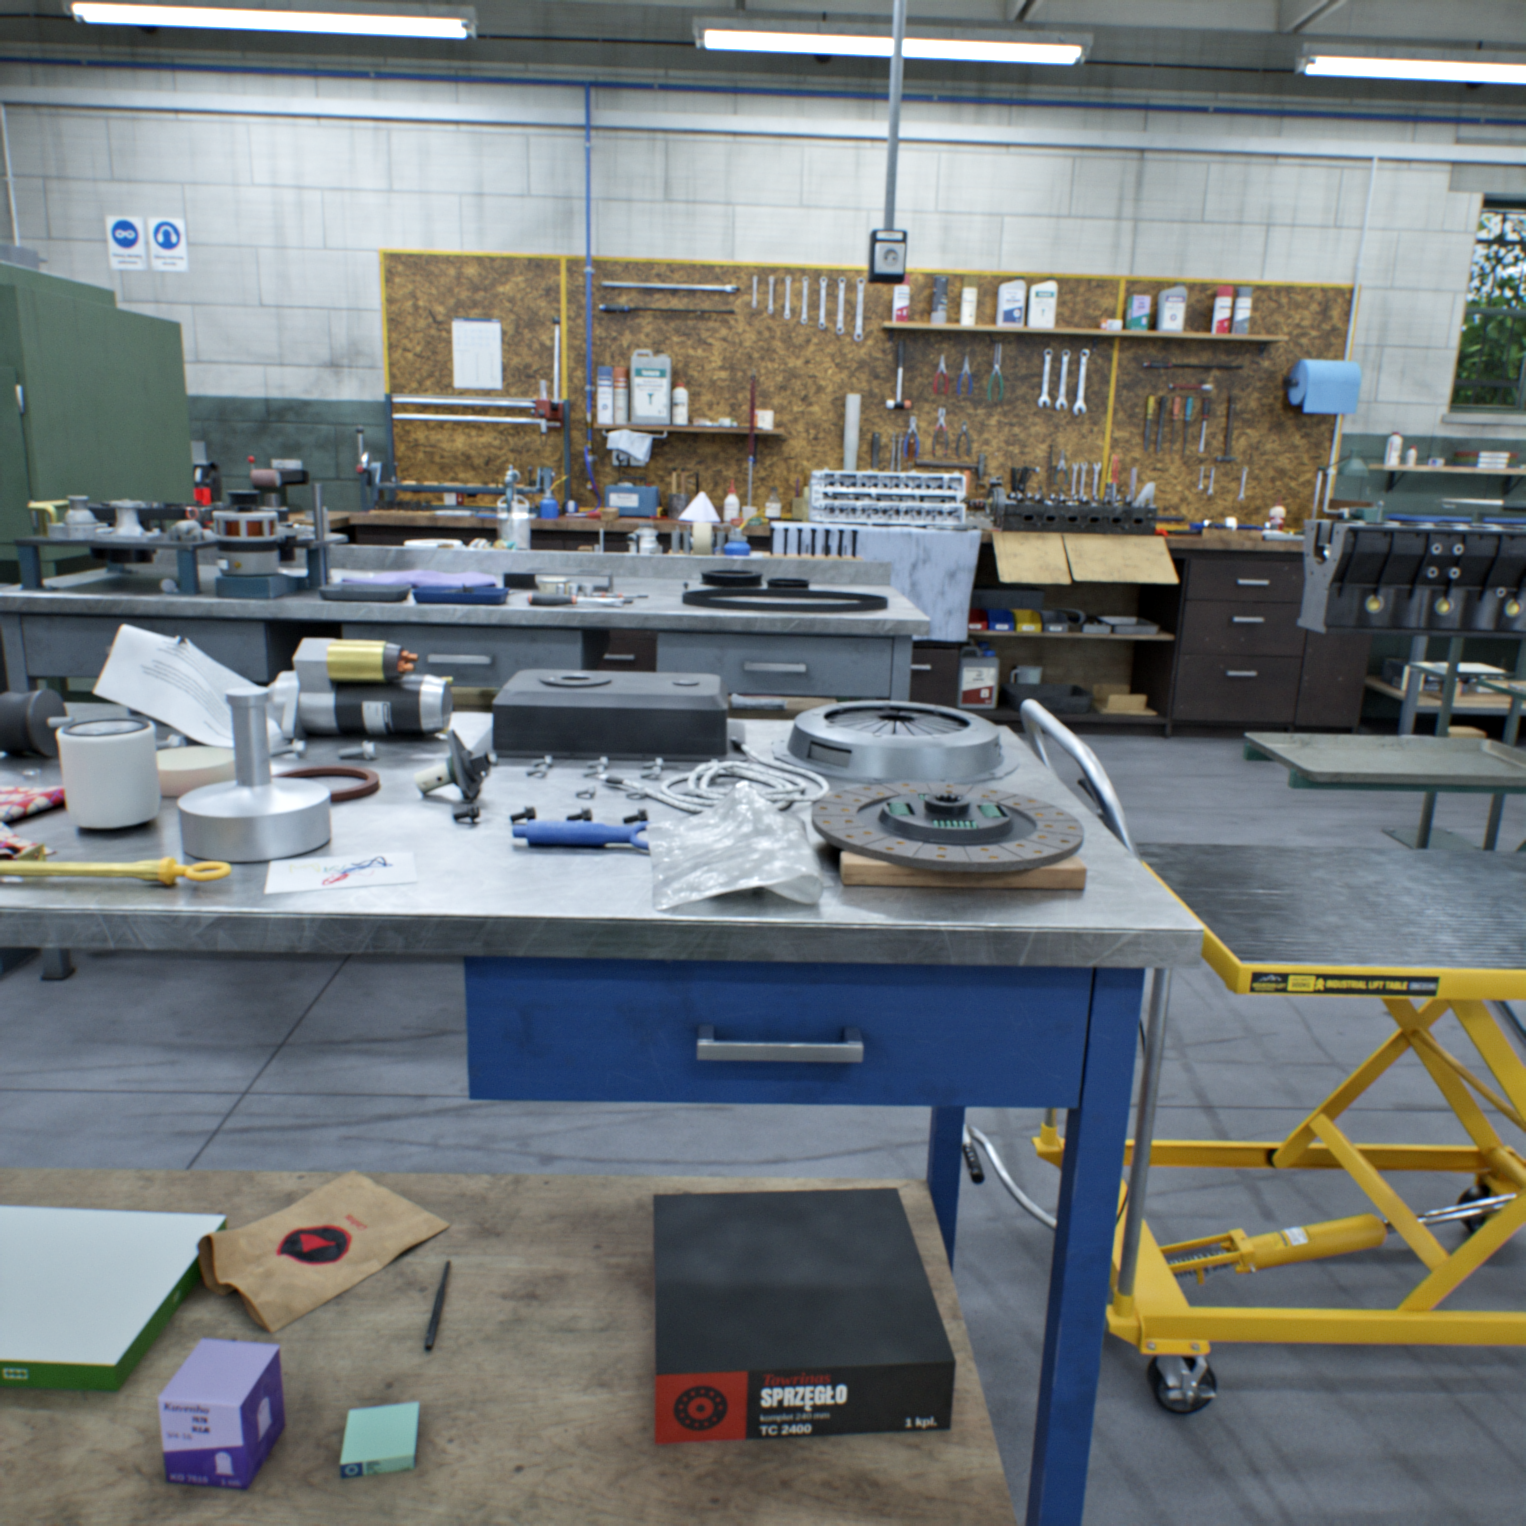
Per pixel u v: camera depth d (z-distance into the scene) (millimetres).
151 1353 1361
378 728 1421
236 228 5382
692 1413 1254
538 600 2558
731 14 5221
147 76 5225
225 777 1204
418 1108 2253
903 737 1339
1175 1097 2378
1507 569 3167
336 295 5459
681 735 1388
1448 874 1749
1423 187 5466
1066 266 5509
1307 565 3313
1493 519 5375
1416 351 5640
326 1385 1323
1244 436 5695
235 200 5354
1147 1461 1511
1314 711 5424
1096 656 5911
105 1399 1294
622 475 5665
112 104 5210
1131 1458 1514
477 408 5575
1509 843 4078
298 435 5604
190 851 1015
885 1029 981
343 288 5453
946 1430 1289
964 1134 1806
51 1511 1158
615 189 5382
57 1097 2252
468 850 1055
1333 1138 1860
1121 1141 1011
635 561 3163
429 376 5535
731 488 5361
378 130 5301
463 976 2814
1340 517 5530
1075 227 5470
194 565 2560
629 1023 974
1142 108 5317
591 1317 1439
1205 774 4855
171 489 3573
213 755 1261
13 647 2544
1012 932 930
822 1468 1236
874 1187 1711
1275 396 5653
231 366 5523
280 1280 1461
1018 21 5276
